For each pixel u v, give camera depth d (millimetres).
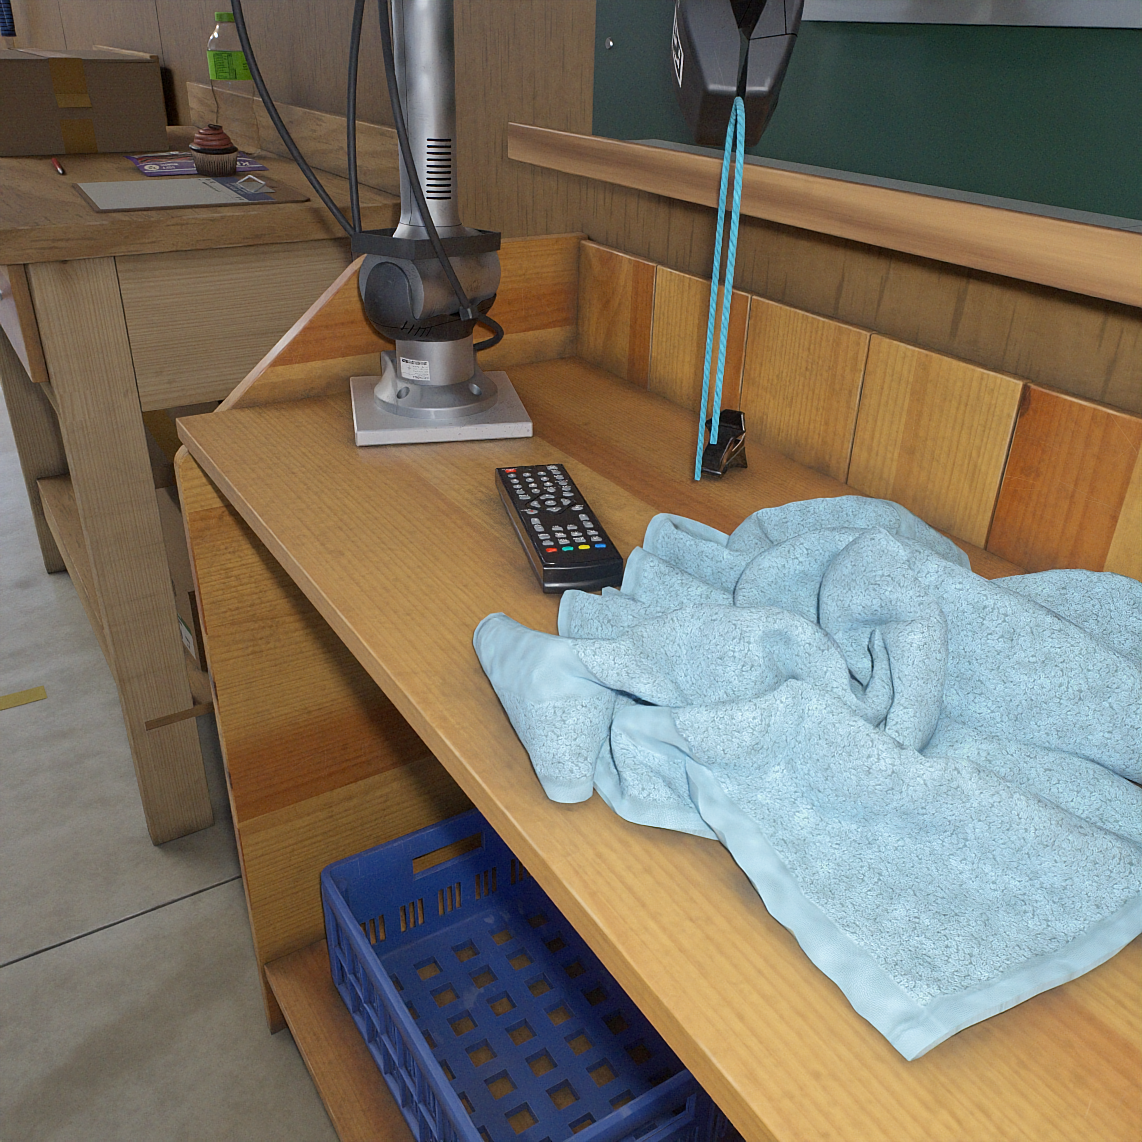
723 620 462
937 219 539
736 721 427
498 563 658
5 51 1764
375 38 1328
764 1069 344
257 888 1136
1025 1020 364
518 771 477
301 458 804
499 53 1087
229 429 856
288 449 820
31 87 1569
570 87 994
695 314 893
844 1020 362
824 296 782
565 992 1148
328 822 1152
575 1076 1057
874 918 391
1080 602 511
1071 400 617
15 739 1727
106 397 1221
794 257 798
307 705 1071
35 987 1292
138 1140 1121
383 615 597
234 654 1001
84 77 1600
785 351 811
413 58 754
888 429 741
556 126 1029
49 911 1401
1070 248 482
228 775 1057
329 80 1486
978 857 415
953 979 365
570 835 440
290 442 833
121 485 1272
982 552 690
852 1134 324
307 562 652
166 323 1223
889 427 740
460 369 863
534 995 1158
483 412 868
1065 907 403
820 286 783
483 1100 1031
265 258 1254
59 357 1176
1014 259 507
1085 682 454
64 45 3150
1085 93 563
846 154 710
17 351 1290
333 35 1437
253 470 781
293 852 1142
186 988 1297
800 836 426
